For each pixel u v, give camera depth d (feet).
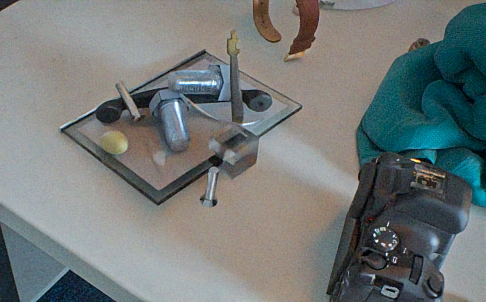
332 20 2.103
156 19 2.036
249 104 1.686
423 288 1.176
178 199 1.569
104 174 1.603
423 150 1.587
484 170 1.588
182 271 1.436
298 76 1.905
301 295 1.418
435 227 1.239
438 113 1.590
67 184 1.574
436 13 2.174
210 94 1.660
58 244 1.471
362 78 1.921
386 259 1.203
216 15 2.074
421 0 2.219
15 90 1.777
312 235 1.528
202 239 1.496
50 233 1.477
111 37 1.960
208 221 1.532
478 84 1.526
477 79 1.527
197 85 1.593
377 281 1.199
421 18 2.148
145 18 2.035
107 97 1.786
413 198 1.225
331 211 1.580
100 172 1.606
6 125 1.688
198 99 1.722
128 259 1.446
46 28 1.965
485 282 1.477
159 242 1.482
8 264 2.436
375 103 1.707
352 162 1.693
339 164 1.685
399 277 1.179
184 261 1.453
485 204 1.566
